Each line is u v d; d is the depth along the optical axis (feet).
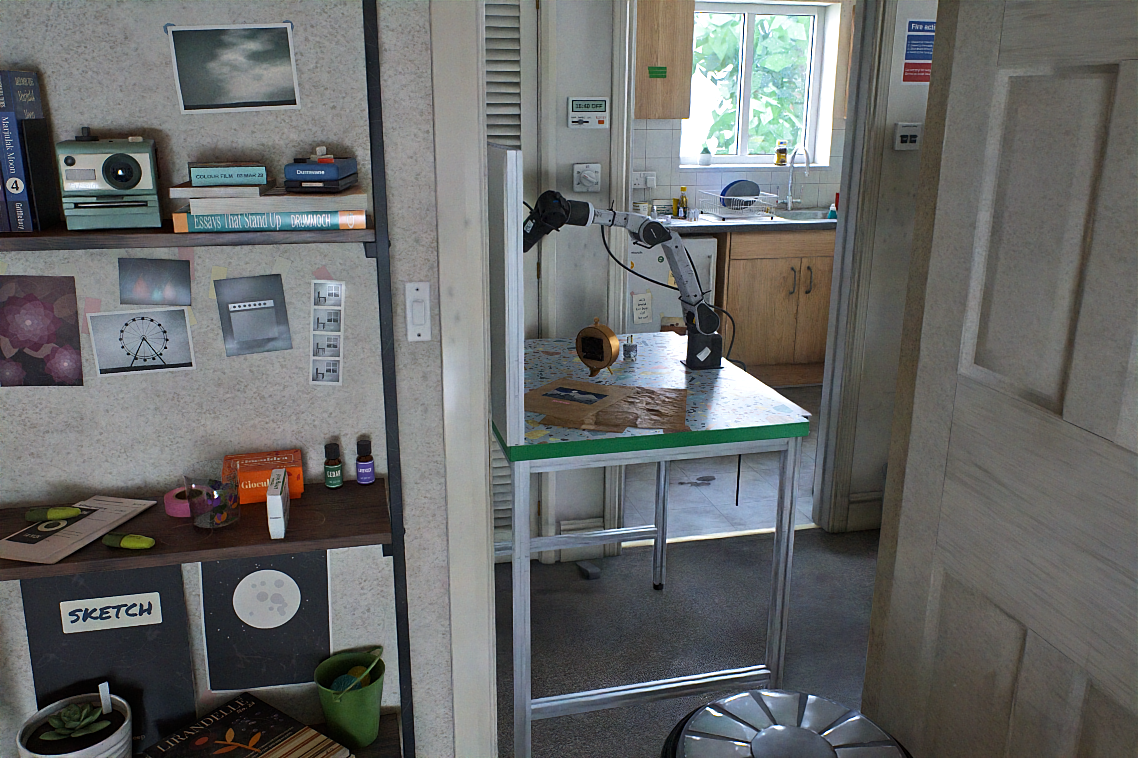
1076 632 4.108
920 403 5.139
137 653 4.502
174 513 4.101
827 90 17.735
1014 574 4.478
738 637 9.137
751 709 5.486
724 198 16.704
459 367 4.503
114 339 4.148
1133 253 3.692
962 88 4.638
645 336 9.166
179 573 4.475
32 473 4.235
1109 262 3.810
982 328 4.639
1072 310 4.063
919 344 5.306
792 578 10.270
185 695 4.593
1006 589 4.540
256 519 4.085
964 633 4.901
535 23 8.978
